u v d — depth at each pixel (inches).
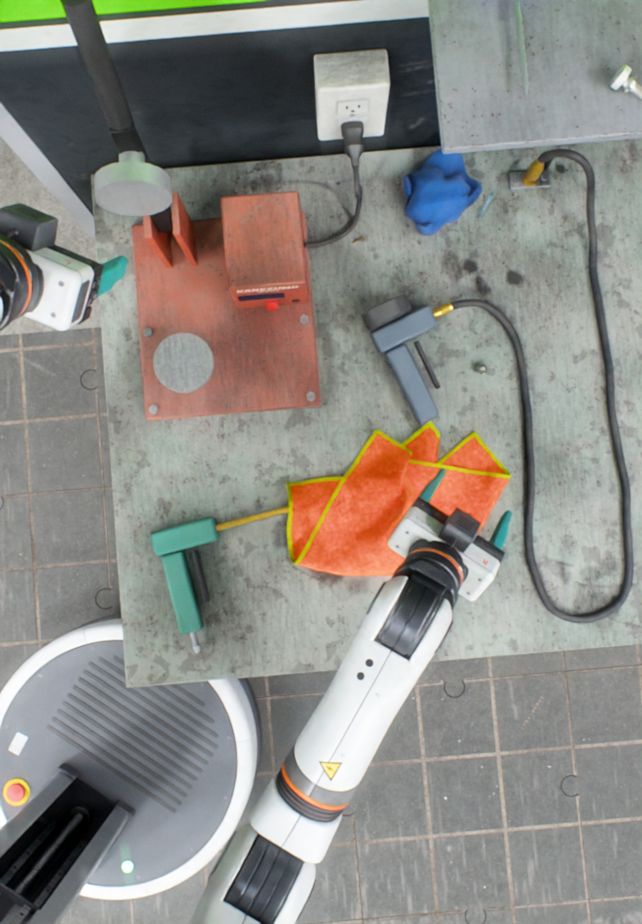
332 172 42.96
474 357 42.39
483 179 42.94
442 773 74.33
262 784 74.27
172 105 36.92
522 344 42.43
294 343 41.95
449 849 73.94
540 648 41.52
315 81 34.65
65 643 64.86
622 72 27.09
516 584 41.71
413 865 73.85
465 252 42.71
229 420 42.19
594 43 27.92
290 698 74.72
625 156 43.01
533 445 42.12
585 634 41.56
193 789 64.22
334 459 42.08
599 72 27.87
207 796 64.19
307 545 41.27
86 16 25.85
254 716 69.91
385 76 33.57
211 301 42.08
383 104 35.13
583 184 42.92
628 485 41.63
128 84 34.85
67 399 76.31
